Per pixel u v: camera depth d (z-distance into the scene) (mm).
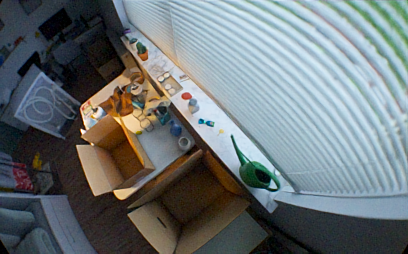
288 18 156
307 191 374
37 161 1149
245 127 501
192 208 936
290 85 238
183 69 617
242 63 309
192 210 930
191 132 1217
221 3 236
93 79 1776
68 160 1271
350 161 183
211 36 320
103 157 576
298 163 349
